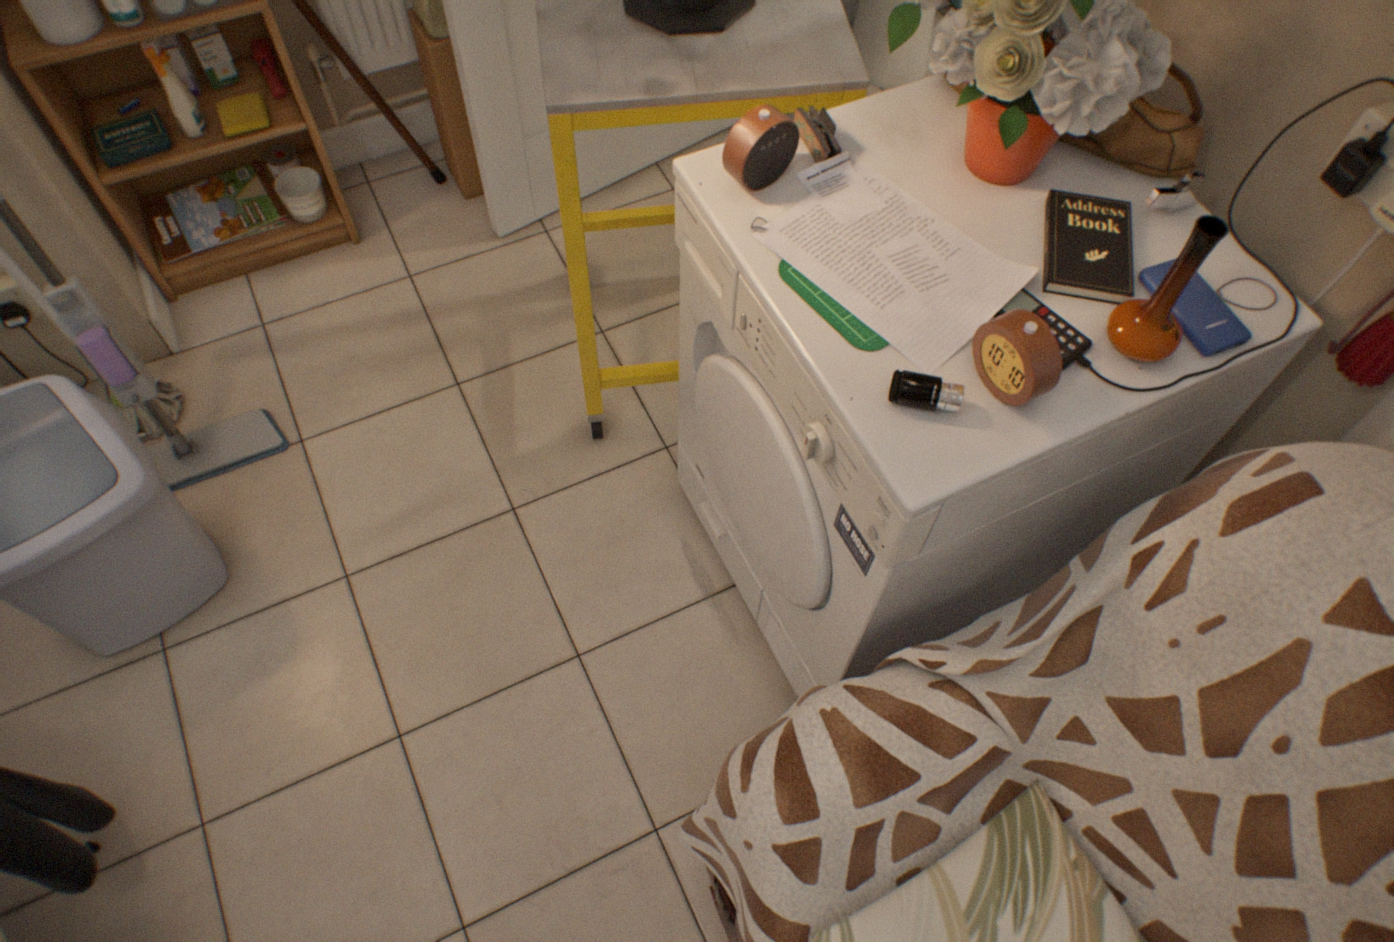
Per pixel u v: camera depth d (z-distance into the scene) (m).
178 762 1.723
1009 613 1.314
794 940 1.187
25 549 1.464
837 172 1.284
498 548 1.957
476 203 2.456
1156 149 1.267
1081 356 1.125
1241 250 1.233
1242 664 1.037
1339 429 1.318
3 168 1.700
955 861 1.194
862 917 1.164
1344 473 1.025
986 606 1.575
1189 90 1.223
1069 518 1.365
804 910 1.187
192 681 1.799
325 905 1.609
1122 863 1.220
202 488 2.011
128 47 2.038
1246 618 1.028
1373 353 1.167
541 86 2.143
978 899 1.166
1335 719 0.968
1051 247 1.201
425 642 1.850
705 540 1.978
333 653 1.834
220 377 2.158
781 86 1.392
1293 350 1.209
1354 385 1.273
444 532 1.972
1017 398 1.066
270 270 2.323
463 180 2.405
